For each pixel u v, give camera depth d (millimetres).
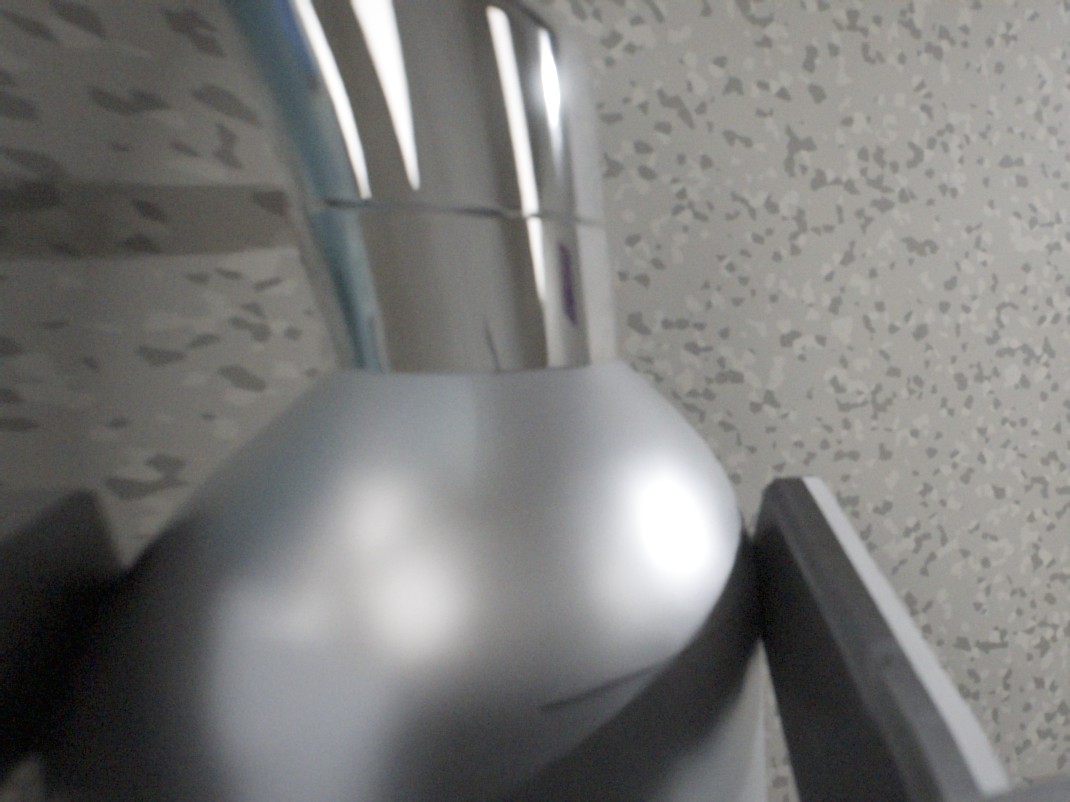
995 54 183
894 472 179
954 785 65
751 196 159
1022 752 202
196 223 124
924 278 179
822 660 84
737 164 157
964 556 190
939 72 177
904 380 179
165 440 124
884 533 179
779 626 98
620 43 146
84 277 121
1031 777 204
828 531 97
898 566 181
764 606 104
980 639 194
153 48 123
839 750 79
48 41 120
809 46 162
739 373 160
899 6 171
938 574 187
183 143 123
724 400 159
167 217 123
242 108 125
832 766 81
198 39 124
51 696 79
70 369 121
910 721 70
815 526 97
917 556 184
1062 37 191
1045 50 189
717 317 158
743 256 159
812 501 103
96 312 121
